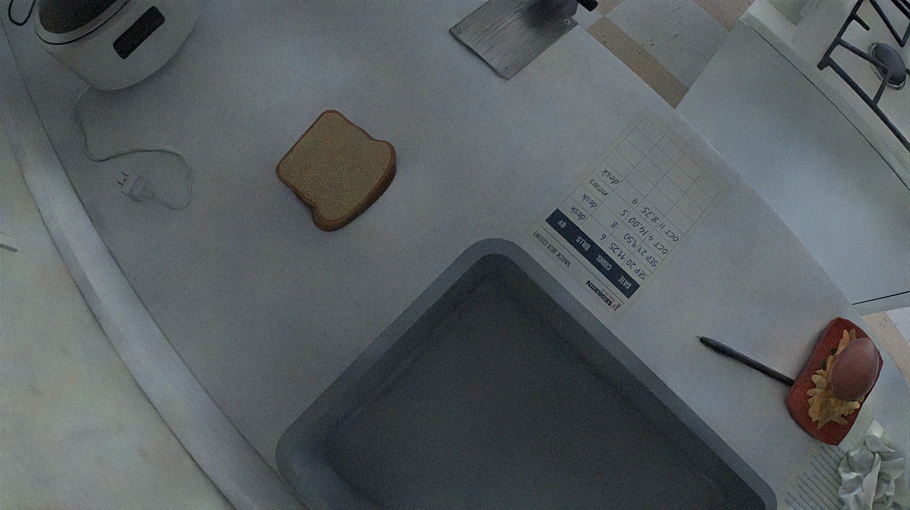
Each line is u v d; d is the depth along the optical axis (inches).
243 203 24.99
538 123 25.59
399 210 24.89
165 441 18.38
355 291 24.27
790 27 27.22
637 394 21.70
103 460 13.92
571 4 26.81
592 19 66.20
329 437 22.91
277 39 26.54
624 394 23.05
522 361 23.58
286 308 24.14
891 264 32.56
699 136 25.51
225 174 25.26
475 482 22.68
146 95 26.14
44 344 15.17
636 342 23.84
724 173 25.18
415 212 24.87
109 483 13.33
